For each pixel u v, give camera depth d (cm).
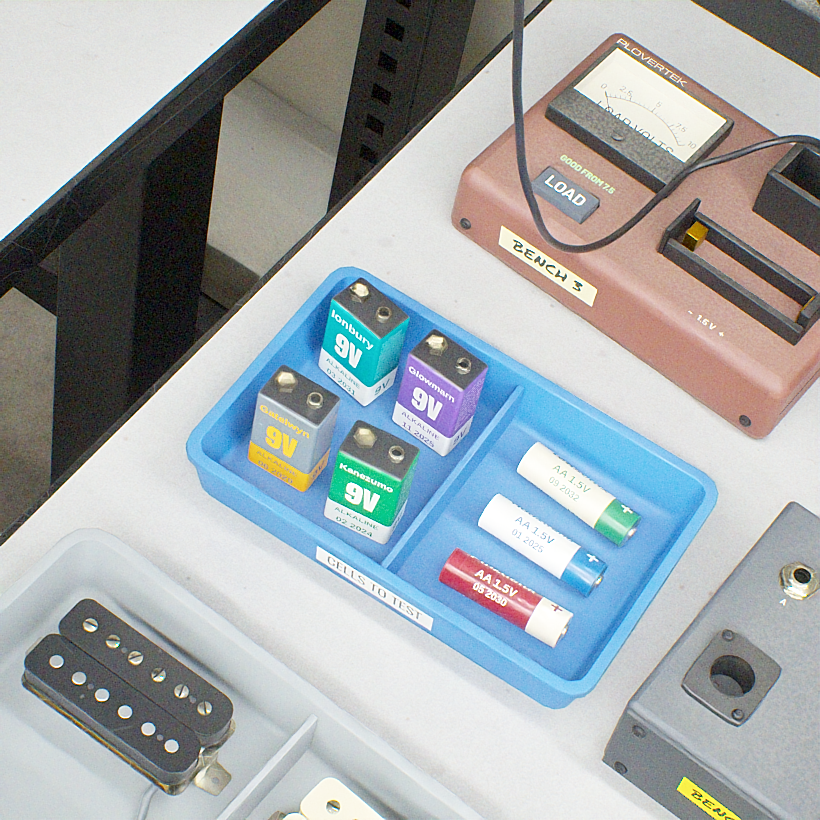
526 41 101.1
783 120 100.6
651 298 88.6
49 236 93.2
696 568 86.4
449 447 86.7
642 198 91.4
